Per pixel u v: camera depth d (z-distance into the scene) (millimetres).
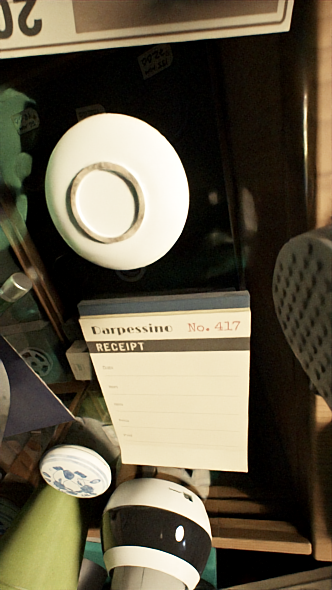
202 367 163
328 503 227
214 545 298
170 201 110
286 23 93
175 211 113
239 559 1369
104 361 173
